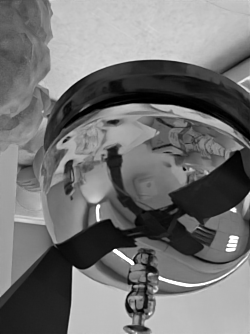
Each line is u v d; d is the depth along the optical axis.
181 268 0.093
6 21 0.156
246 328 0.841
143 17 0.261
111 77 0.099
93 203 0.087
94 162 0.088
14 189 0.354
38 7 0.170
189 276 0.096
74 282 0.546
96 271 0.102
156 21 0.266
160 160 0.084
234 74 0.316
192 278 0.097
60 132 0.102
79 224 0.091
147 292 0.092
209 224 0.086
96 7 0.249
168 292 0.105
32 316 0.097
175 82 0.095
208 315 0.754
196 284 0.100
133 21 0.264
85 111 0.103
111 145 0.087
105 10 0.252
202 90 0.095
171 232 0.085
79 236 0.093
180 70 0.096
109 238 0.089
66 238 0.098
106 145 0.088
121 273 0.098
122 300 0.601
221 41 0.292
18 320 0.093
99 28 0.268
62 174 0.094
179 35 0.282
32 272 0.103
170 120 0.087
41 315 0.099
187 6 0.255
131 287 0.095
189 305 0.721
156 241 0.087
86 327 0.534
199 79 0.096
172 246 0.087
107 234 0.089
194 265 0.092
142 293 0.091
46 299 0.103
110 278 0.103
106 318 0.565
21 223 0.534
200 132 0.087
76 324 0.523
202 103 0.095
